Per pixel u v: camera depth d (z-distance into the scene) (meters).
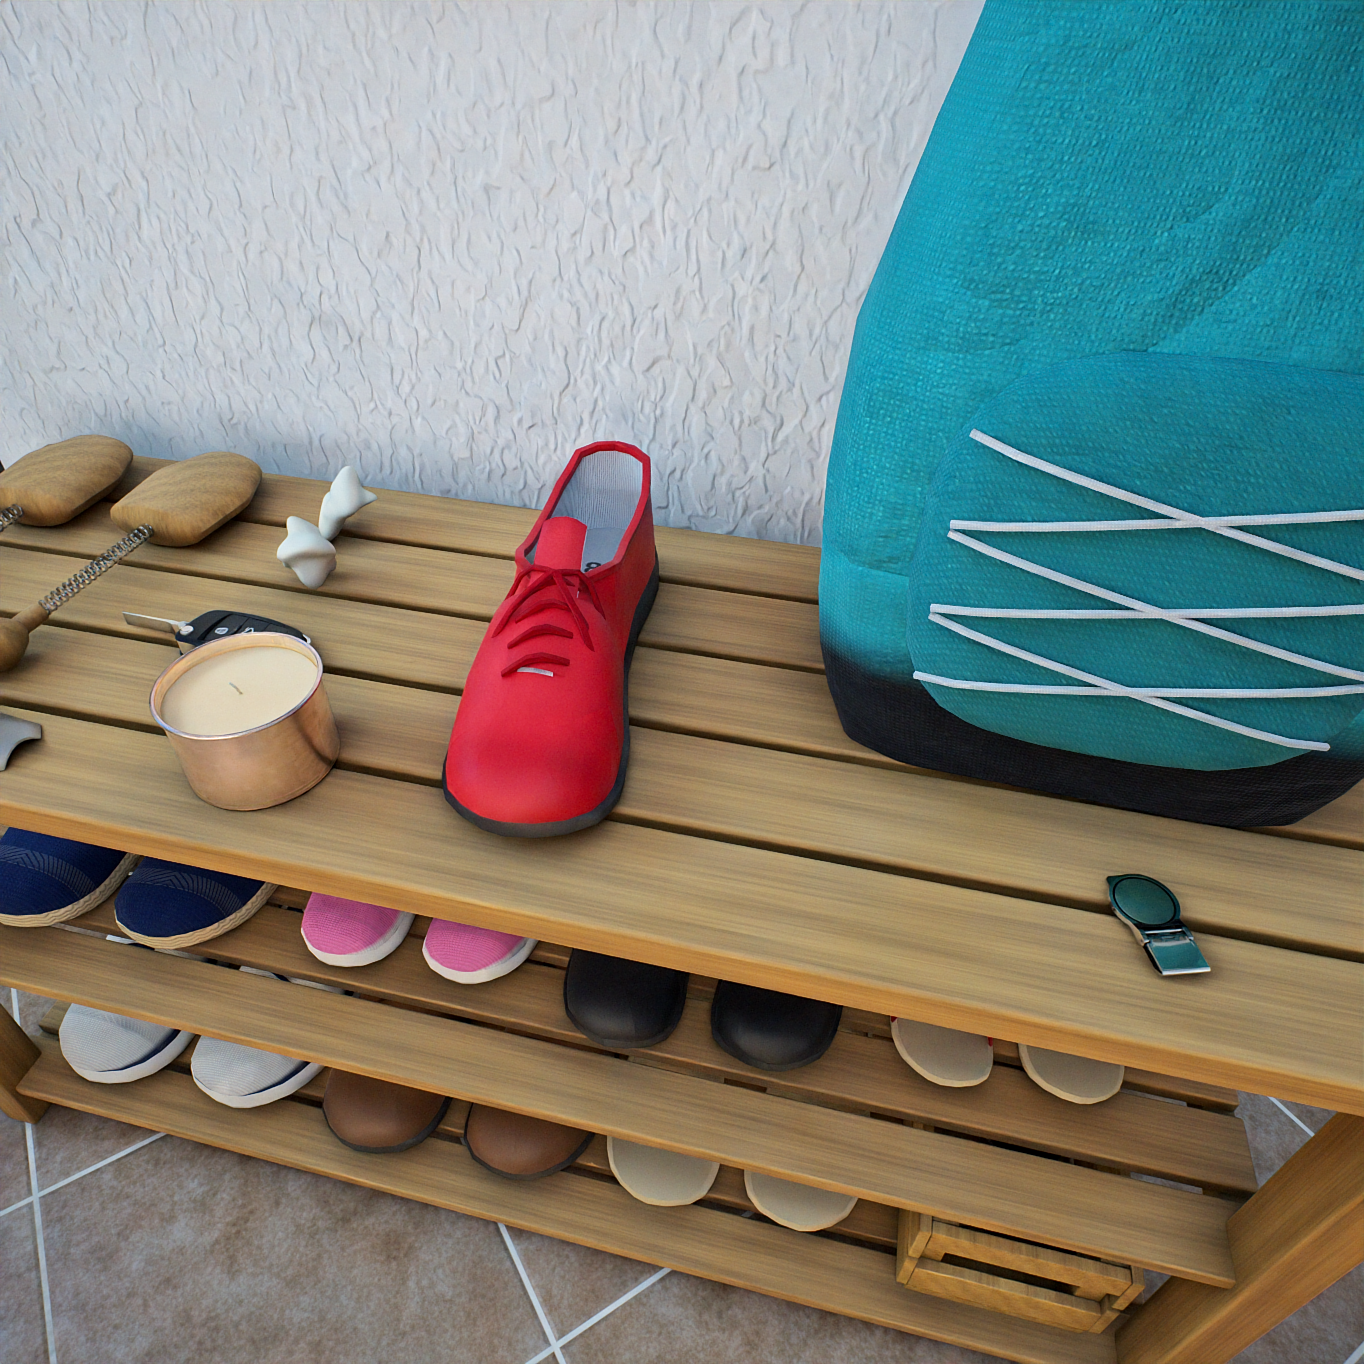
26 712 0.524
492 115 0.552
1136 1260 0.528
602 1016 0.600
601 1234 0.716
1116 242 0.326
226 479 0.662
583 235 0.584
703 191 0.552
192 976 0.653
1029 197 0.327
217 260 0.651
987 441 0.358
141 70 0.582
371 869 0.445
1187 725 0.411
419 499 0.704
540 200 0.577
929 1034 0.617
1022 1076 0.606
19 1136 0.819
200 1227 0.766
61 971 0.655
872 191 0.532
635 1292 0.735
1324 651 0.373
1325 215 0.306
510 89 0.541
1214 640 0.381
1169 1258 0.527
